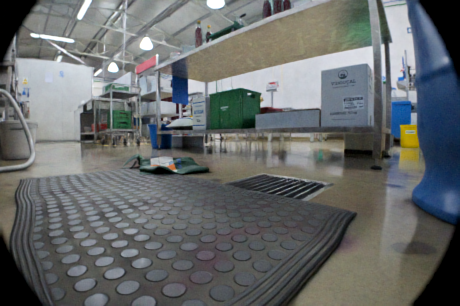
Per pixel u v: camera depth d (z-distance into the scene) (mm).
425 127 390
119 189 570
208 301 180
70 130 6033
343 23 1183
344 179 716
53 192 513
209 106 1849
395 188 572
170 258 249
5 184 575
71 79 5949
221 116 1656
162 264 236
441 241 251
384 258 239
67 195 494
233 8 7147
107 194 518
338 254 259
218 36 1626
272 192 585
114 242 281
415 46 414
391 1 4687
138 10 7569
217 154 1667
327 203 466
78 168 946
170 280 208
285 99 7155
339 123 1058
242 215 390
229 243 287
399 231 307
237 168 967
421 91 402
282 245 280
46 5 5531
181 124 2050
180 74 2345
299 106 6828
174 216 384
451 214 299
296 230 325
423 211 380
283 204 450
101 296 176
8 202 415
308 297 187
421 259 222
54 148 2466
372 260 238
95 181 661
